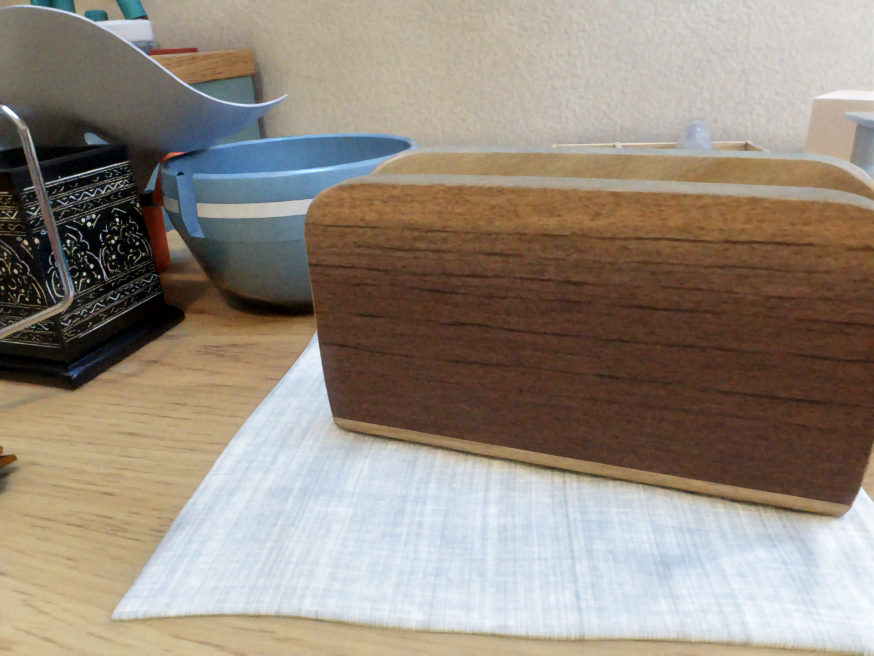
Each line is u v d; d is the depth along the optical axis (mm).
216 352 326
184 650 164
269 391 287
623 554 184
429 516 205
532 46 688
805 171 194
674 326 181
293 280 336
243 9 728
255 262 328
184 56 597
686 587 173
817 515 194
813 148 563
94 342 311
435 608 169
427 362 216
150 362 319
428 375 218
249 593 178
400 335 216
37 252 277
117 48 295
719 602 166
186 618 174
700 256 171
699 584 173
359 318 219
